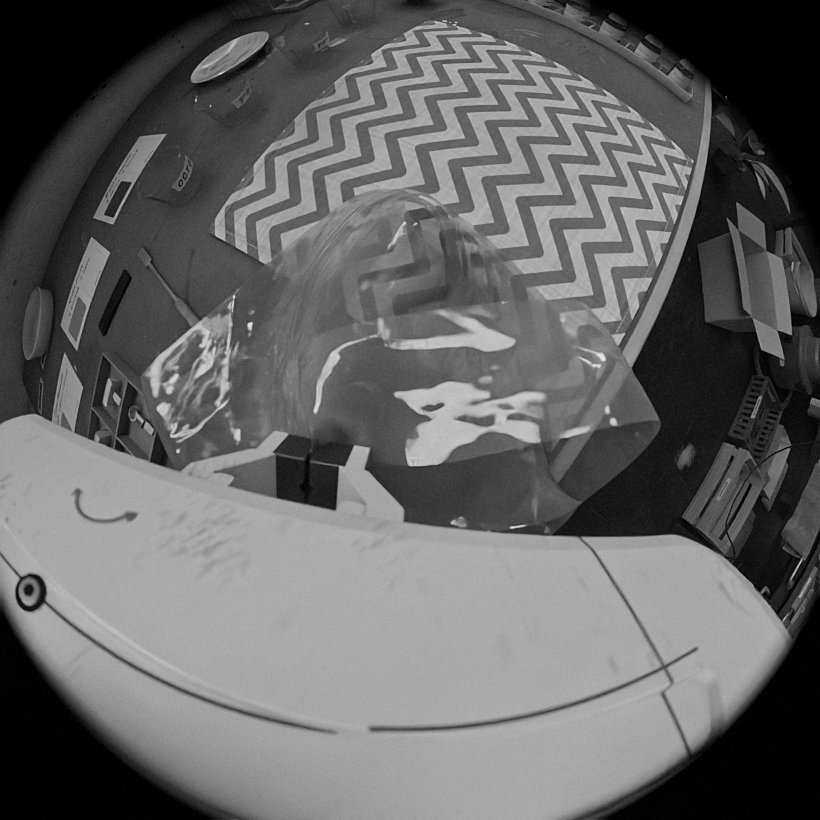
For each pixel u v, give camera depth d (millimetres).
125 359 208
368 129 165
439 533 54
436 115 159
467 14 132
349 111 163
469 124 159
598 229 163
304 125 166
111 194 186
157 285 196
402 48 147
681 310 887
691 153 139
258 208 178
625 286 167
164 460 215
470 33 137
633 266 164
